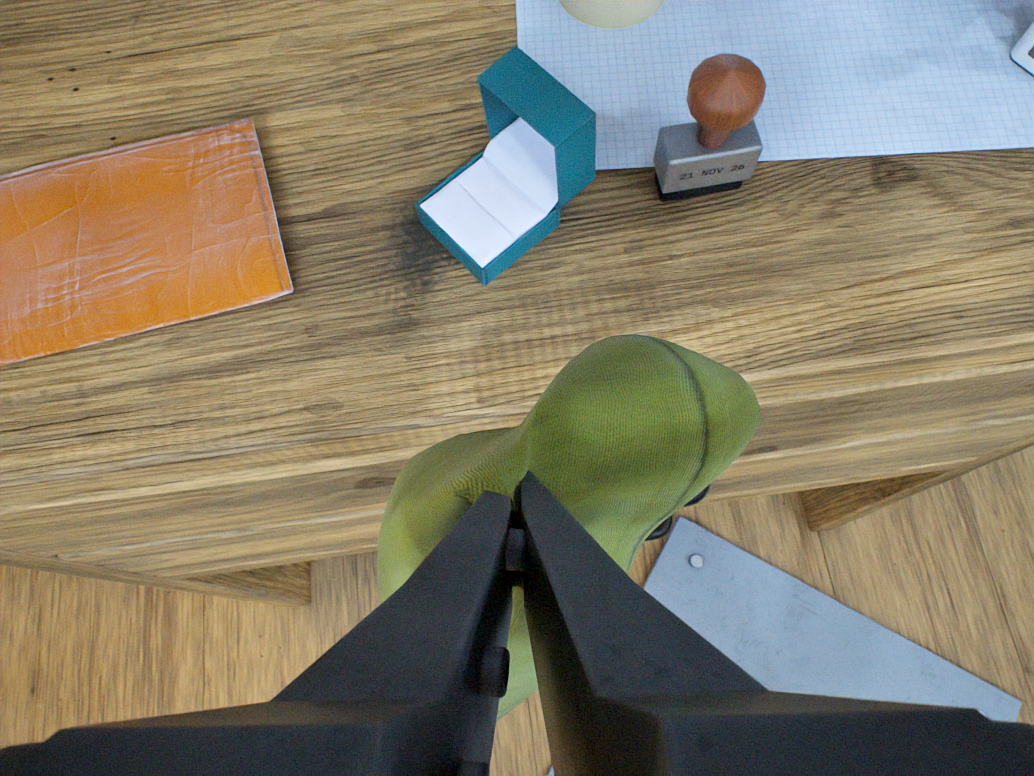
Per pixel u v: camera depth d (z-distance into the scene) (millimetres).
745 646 1047
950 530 1101
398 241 383
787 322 360
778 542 1105
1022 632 1050
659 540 1112
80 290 373
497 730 1034
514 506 112
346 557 1122
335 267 380
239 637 1089
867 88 403
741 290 367
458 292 372
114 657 1086
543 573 94
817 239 375
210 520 478
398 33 429
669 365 135
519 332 364
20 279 377
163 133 412
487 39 425
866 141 392
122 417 357
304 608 1099
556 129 321
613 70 413
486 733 96
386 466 410
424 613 83
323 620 1092
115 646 1091
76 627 1102
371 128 408
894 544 1097
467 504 123
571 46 420
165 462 351
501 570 103
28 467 351
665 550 1095
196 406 358
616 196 387
